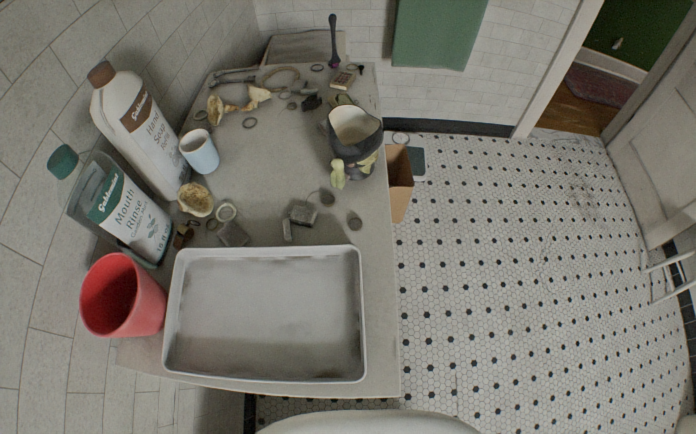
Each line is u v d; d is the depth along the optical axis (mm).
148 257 348
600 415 831
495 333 1064
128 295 343
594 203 1360
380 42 1105
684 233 1032
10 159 181
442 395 960
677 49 796
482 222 1309
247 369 317
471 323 1090
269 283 370
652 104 1075
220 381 312
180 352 323
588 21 827
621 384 881
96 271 286
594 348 986
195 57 585
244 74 601
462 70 1079
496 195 1382
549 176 1446
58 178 210
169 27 457
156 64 443
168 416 446
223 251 372
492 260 1218
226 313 350
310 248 369
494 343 1044
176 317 341
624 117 1358
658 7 1333
